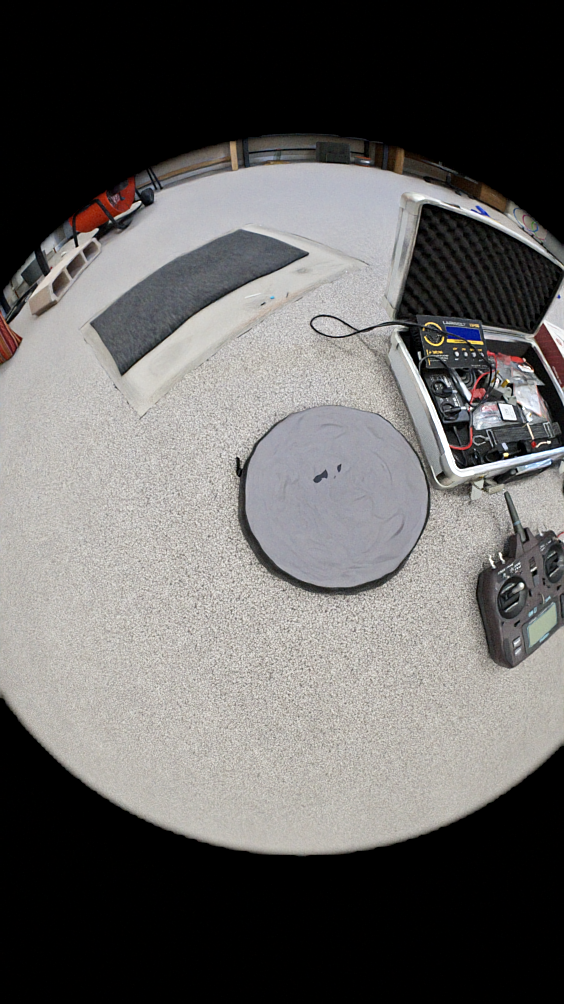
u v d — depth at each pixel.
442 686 0.357
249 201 0.727
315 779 0.316
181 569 0.406
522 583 0.315
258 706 0.357
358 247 0.592
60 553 0.408
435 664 0.368
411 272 0.321
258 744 0.338
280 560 0.380
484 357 0.404
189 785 0.300
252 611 0.393
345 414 0.420
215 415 0.462
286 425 0.417
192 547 0.414
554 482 0.433
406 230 0.244
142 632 0.382
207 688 0.363
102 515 0.425
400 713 0.349
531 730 0.299
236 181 0.893
